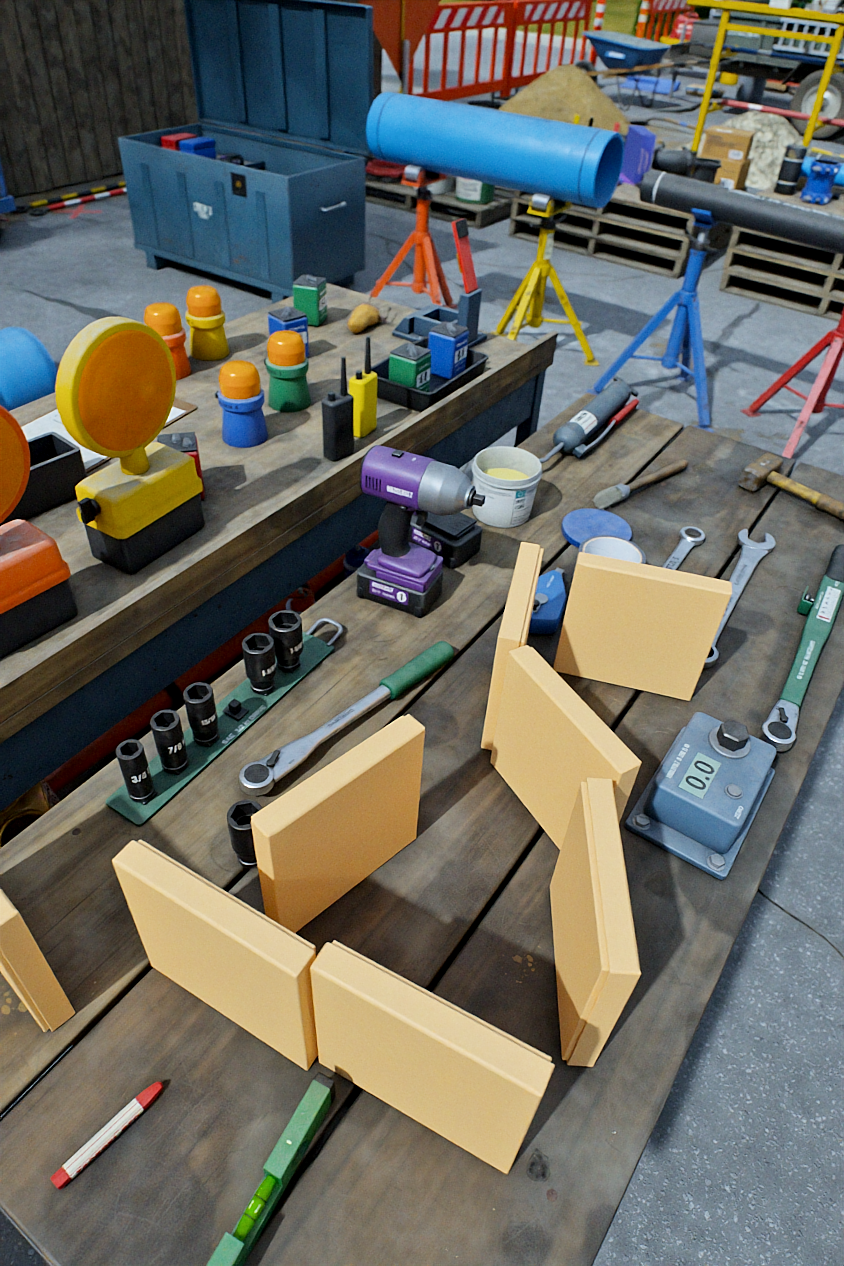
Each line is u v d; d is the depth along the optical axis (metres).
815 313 4.650
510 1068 0.596
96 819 0.971
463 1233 0.683
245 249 4.199
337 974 0.643
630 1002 0.839
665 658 1.129
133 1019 0.801
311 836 0.790
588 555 1.079
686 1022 0.826
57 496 1.338
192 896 0.686
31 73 5.256
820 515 1.558
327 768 0.794
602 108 7.831
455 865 0.950
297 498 1.313
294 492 1.322
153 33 5.825
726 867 0.953
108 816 0.975
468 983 0.846
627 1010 0.833
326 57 4.034
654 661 1.138
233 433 1.503
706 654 1.106
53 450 1.383
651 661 1.139
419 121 3.535
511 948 0.877
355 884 0.920
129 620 1.109
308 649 1.202
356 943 0.873
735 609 1.330
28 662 1.007
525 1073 0.594
